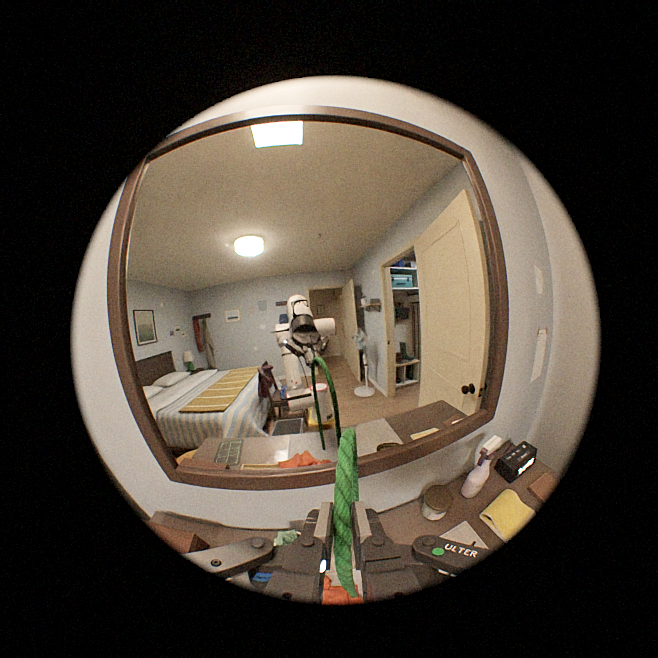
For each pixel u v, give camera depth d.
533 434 0.472
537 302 0.351
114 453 0.179
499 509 0.195
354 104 0.170
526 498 0.183
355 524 0.051
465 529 0.202
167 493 0.224
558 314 0.377
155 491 0.216
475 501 0.268
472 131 0.220
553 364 0.414
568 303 0.319
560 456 0.280
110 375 0.171
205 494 0.243
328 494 0.292
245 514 0.269
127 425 0.189
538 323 0.366
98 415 0.162
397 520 0.294
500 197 0.269
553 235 0.304
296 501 0.282
